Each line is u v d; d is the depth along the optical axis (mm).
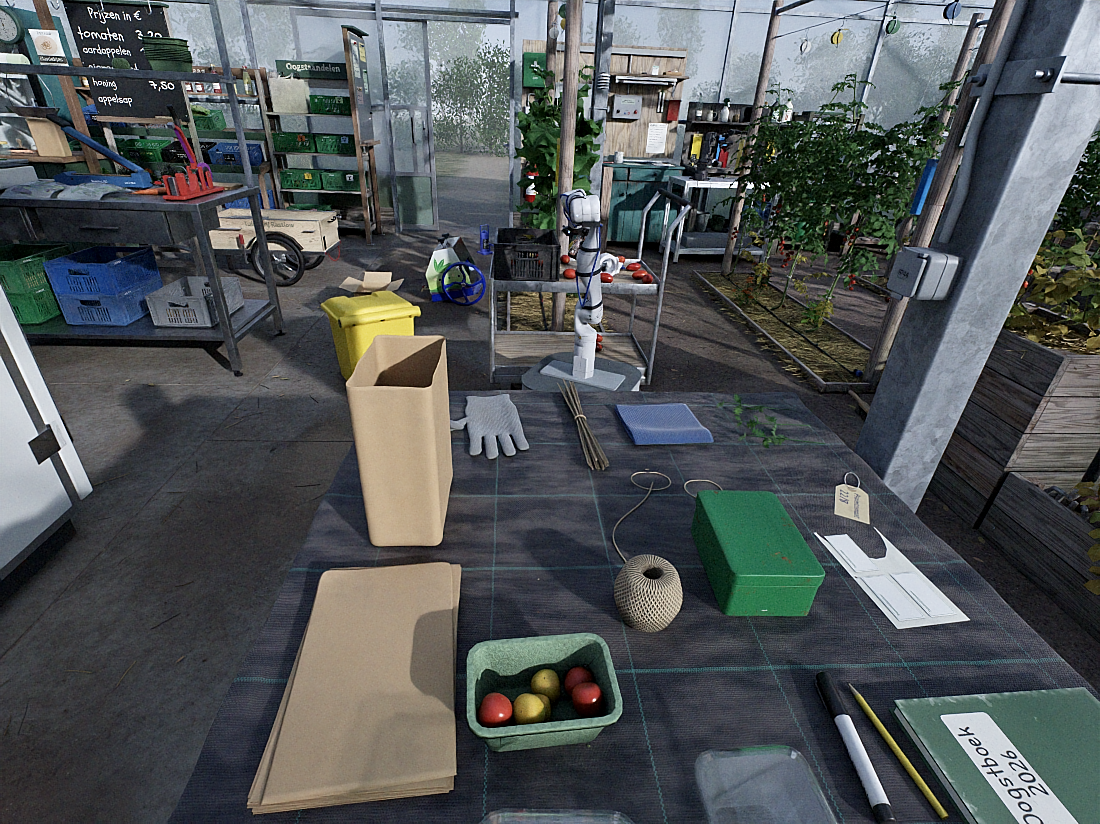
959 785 475
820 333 3720
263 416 2555
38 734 1248
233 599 1608
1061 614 1684
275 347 3284
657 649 603
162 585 1644
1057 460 1897
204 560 1740
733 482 891
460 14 5592
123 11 3760
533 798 466
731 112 5971
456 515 789
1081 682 584
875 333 3952
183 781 1174
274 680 552
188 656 1438
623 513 809
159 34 3832
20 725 1264
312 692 525
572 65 2752
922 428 954
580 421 1011
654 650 602
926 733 515
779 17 4147
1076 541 1657
